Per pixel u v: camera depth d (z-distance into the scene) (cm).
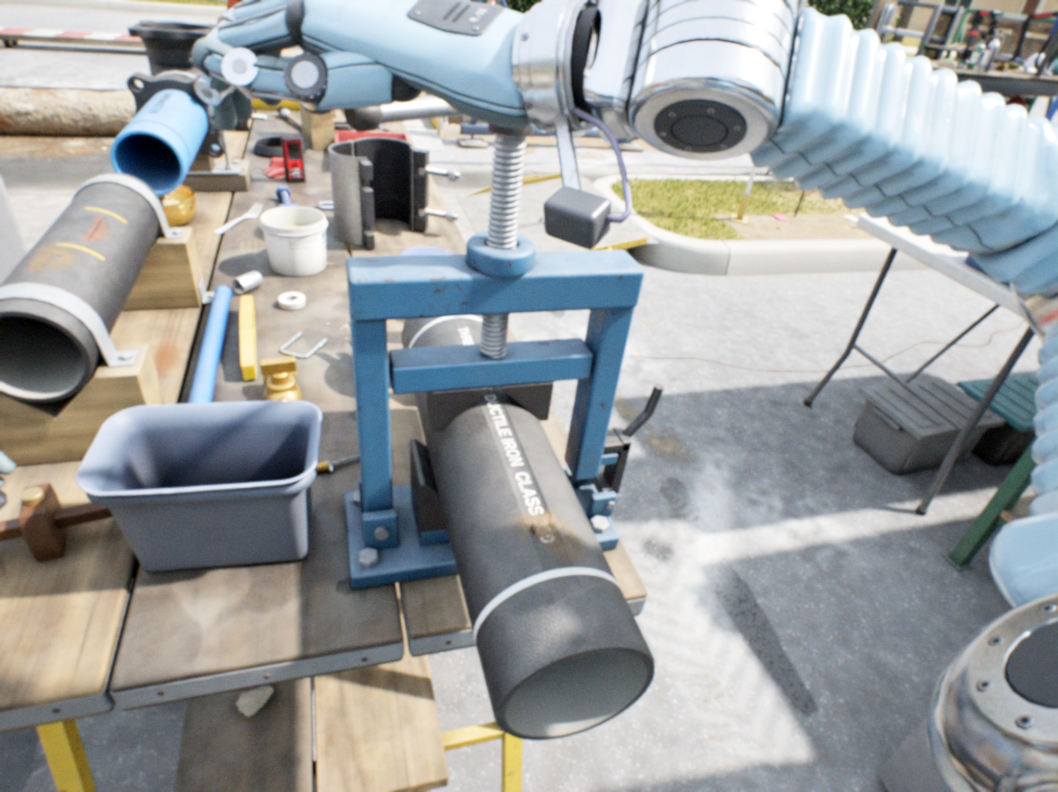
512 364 60.2
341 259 132.7
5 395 70.2
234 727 100.9
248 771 95.8
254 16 32.2
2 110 429.1
